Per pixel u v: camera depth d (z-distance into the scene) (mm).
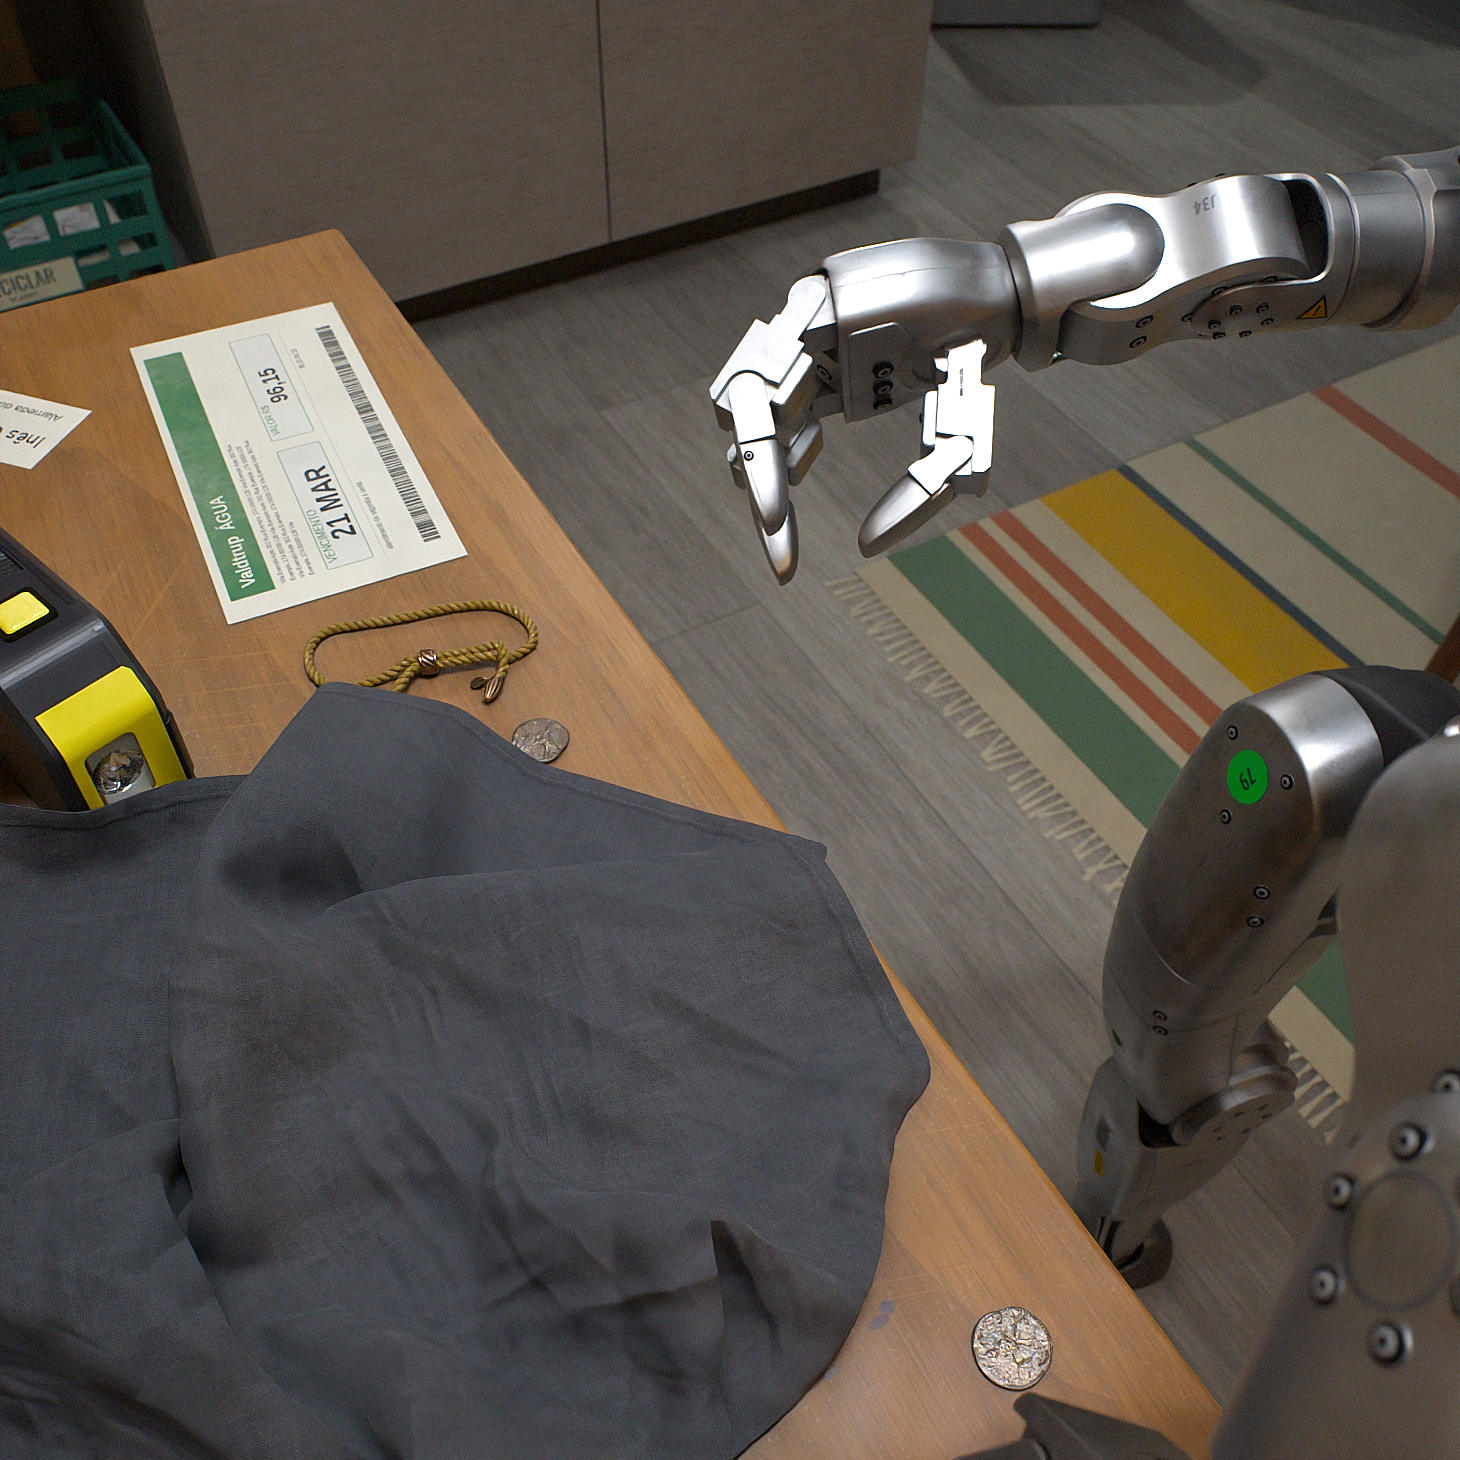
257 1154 401
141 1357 346
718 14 1974
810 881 467
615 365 2067
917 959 1406
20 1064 436
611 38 1918
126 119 2100
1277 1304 172
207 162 1759
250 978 411
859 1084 423
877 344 548
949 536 1822
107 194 1758
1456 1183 151
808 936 459
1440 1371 145
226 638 560
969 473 549
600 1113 421
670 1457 355
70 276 1797
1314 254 570
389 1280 393
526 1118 426
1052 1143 1280
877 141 2259
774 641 1697
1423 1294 149
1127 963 802
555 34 1875
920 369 575
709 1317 356
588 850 492
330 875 458
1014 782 1559
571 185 2035
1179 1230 1229
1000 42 2815
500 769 507
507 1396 367
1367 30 2880
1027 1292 396
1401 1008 175
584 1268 369
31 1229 361
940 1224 409
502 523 609
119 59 1932
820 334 545
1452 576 1787
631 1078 428
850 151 2245
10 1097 428
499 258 2055
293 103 1764
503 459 638
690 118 2061
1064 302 546
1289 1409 158
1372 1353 151
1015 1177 418
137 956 460
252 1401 345
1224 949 727
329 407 660
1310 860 673
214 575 583
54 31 2005
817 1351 372
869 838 1505
